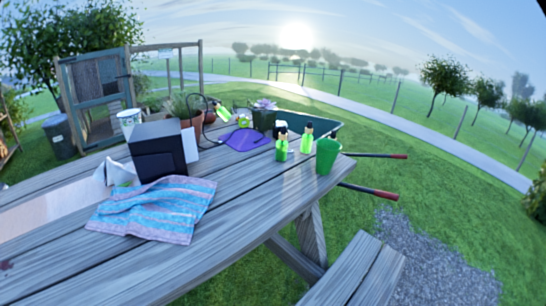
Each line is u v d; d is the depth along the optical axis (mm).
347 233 1310
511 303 571
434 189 1808
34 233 281
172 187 506
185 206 455
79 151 1830
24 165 1552
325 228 1350
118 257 308
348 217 1450
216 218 439
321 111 3977
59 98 1950
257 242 413
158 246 351
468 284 822
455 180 1981
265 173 611
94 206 409
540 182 1226
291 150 748
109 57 2219
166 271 308
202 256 348
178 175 532
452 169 2256
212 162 644
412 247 1170
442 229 1297
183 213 410
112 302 229
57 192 418
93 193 447
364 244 723
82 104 1669
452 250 1097
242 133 854
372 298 520
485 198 1655
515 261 841
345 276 602
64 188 439
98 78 2221
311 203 542
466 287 808
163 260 326
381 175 2003
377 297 521
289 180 588
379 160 2304
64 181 468
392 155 1282
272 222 442
